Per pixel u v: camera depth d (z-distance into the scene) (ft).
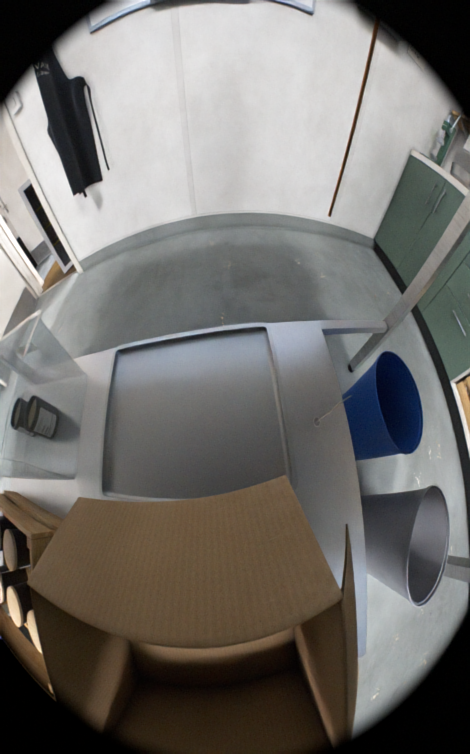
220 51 0.858
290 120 1.765
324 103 1.364
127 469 0.904
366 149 1.783
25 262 2.709
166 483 0.889
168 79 1.094
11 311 2.198
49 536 0.450
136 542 0.432
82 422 1.010
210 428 1.016
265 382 1.122
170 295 2.773
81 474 0.862
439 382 2.064
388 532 0.725
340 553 0.689
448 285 1.498
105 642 0.299
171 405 1.068
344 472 0.886
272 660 0.431
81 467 0.882
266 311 2.601
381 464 1.661
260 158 2.420
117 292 2.919
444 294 1.648
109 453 0.932
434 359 2.235
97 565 0.319
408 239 2.329
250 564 0.368
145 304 2.724
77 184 1.566
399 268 2.875
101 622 0.178
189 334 1.200
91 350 2.406
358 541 0.696
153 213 3.033
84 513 0.491
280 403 1.033
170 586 0.317
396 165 1.730
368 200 2.723
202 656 0.454
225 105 1.602
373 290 2.997
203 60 0.952
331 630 0.220
